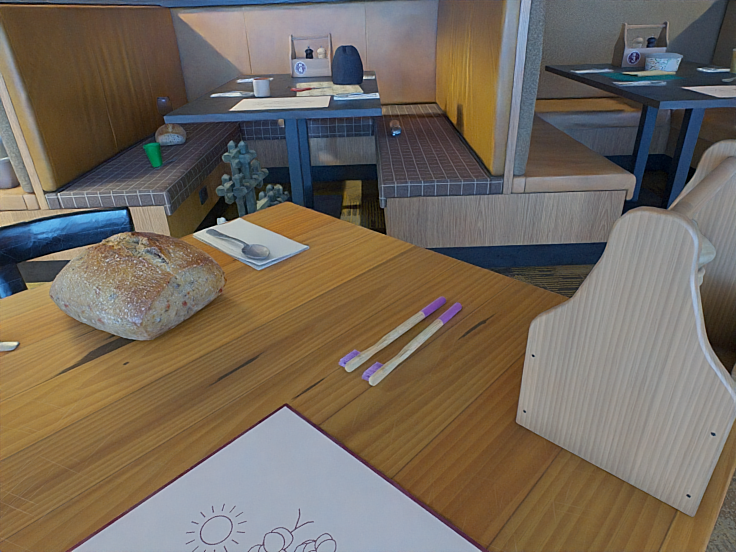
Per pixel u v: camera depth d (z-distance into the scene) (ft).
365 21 11.534
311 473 1.425
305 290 2.372
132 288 1.945
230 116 6.658
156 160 8.046
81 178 7.668
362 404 1.676
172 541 1.254
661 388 1.201
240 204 5.049
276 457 1.480
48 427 1.629
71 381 1.832
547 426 1.492
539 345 1.405
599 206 7.192
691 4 11.421
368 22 11.542
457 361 1.861
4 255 3.212
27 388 1.805
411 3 11.384
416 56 11.884
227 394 1.742
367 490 1.368
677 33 11.689
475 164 7.620
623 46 9.589
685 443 1.210
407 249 2.736
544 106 11.752
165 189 7.107
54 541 1.272
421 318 2.092
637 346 1.205
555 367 1.394
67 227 3.381
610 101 12.049
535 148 8.369
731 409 1.106
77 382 1.826
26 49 6.477
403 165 7.735
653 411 1.237
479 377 1.777
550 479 1.388
